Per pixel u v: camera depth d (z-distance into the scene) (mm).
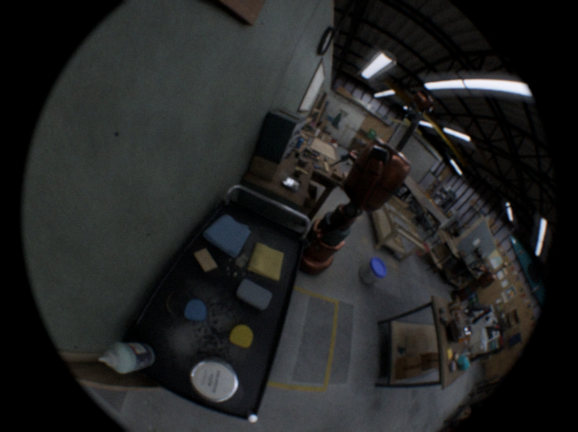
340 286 1629
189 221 525
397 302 1732
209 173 527
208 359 252
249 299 438
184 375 212
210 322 362
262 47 323
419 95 553
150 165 239
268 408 558
